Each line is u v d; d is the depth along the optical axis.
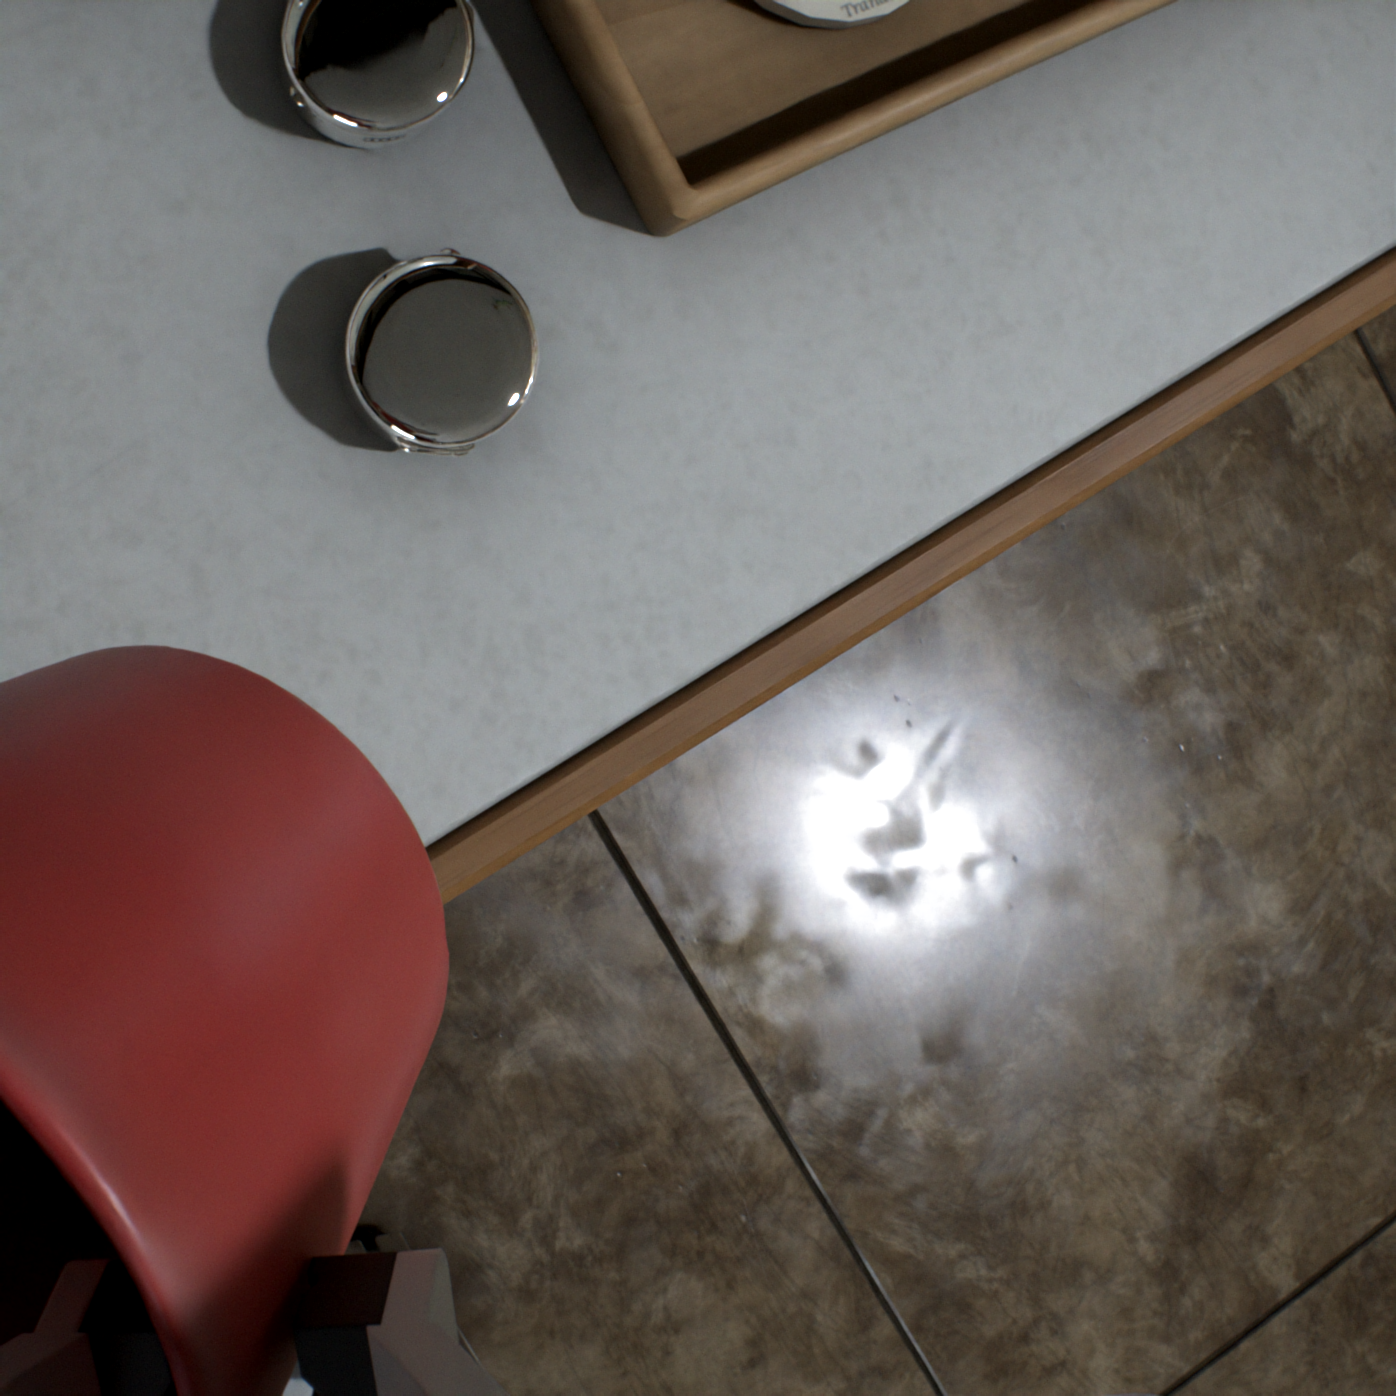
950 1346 1.399
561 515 0.446
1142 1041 1.435
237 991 0.233
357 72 0.413
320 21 0.411
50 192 0.417
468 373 0.419
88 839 0.232
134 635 0.422
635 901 1.339
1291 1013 1.466
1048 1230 1.417
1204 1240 1.450
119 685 0.270
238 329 0.427
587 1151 1.331
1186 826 1.442
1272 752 1.460
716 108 0.449
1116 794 1.428
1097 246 0.479
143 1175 0.206
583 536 0.447
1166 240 0.484
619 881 1.336
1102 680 1.424
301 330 0.431
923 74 0.462
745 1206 1.359
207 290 0.426
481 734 0.441
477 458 0.441
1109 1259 1.430
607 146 0.444
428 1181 1.304
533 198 0.444
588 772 0.447
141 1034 0.215
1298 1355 1.472
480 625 0.441
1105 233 0.479
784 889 1.365
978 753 1.400
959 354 0.470
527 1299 1.321
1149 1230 1.438
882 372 0.465
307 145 0.431
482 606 0.441
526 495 0.444
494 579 0.442
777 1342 1.366
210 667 0.283
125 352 0.421
